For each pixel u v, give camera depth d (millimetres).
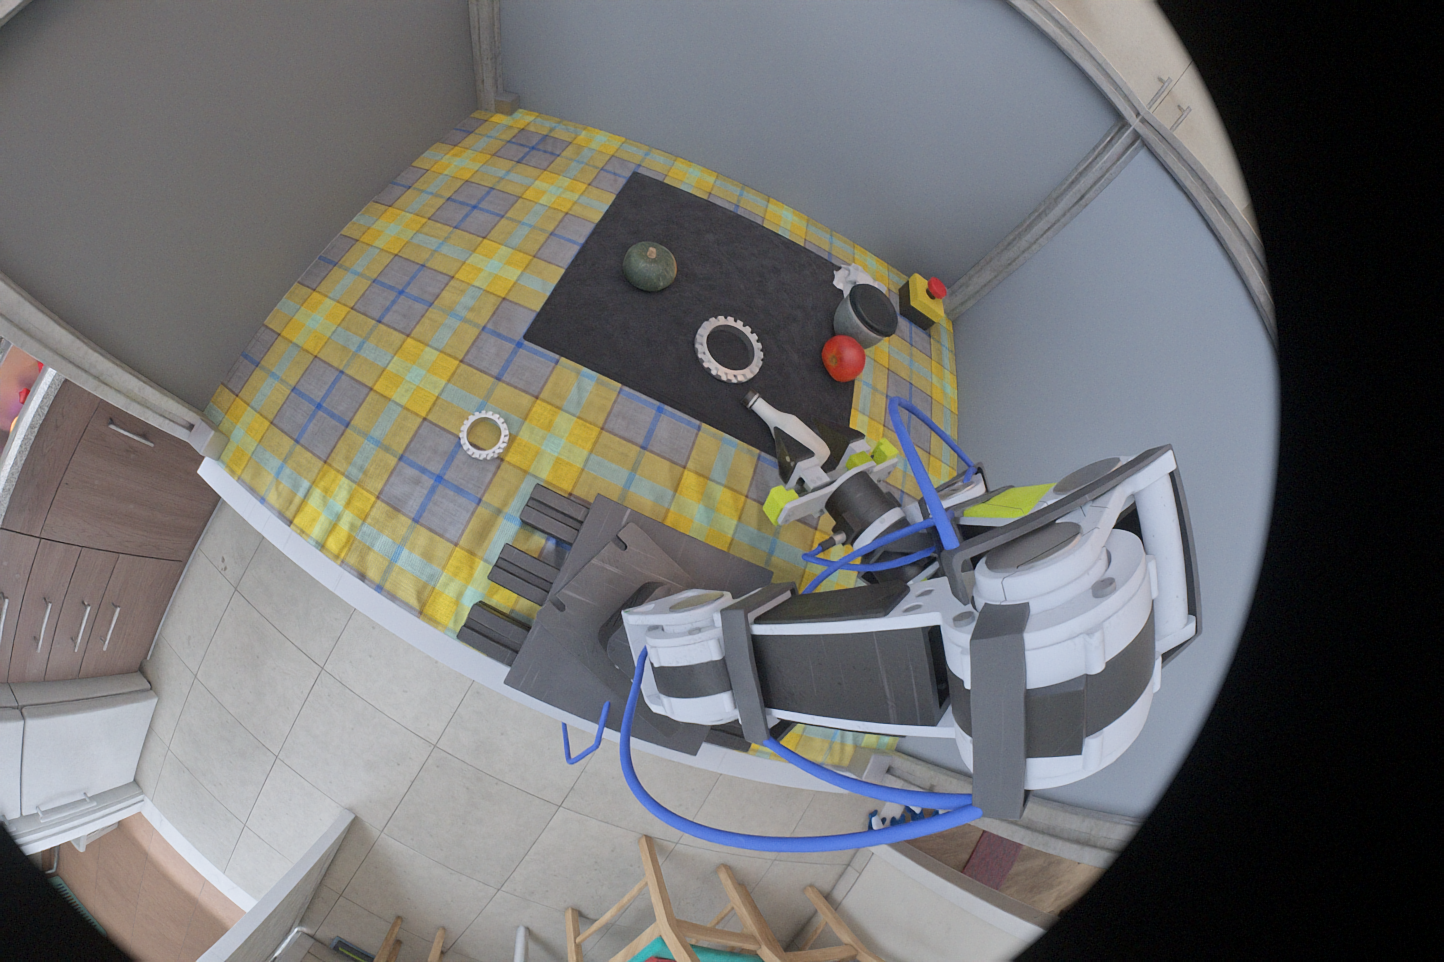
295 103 361
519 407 472
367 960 504
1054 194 304
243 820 729
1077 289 286
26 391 497
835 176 552
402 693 1047
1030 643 52
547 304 526
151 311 311
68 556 541
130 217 240
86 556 605
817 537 432
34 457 426
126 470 723
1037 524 79
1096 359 245
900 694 104
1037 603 59
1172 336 126
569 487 441
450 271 541
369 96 461
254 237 415
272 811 780
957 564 95
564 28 528
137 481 769
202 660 973
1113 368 216
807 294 569
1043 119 246
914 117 389
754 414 485
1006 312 440
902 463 475
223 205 347
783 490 337
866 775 284
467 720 1034
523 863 828
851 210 587
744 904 606
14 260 129
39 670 380
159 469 843
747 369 492
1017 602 65
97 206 198
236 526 1188
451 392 474
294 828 768
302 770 880
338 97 415
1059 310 321
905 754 298
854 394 510
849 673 128
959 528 196
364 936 580
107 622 680
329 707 994
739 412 485
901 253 592
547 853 851
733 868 815
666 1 428
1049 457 298
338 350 486
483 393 476
